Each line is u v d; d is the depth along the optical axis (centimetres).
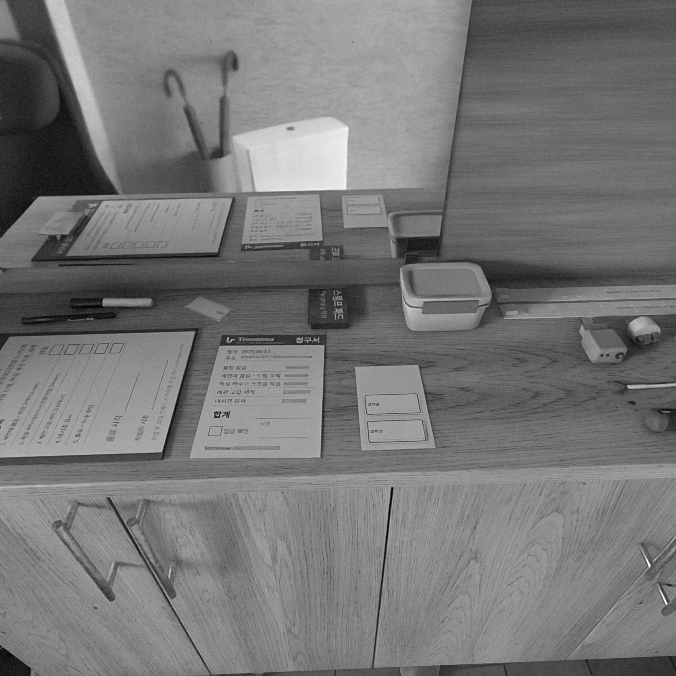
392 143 66.7
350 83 61.7
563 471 56.1
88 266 78.2
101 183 69.1
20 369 67.6
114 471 56.0
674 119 66.3
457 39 59.0
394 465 56.2
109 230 73.8
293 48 59.0
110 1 55.4
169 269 79.1
